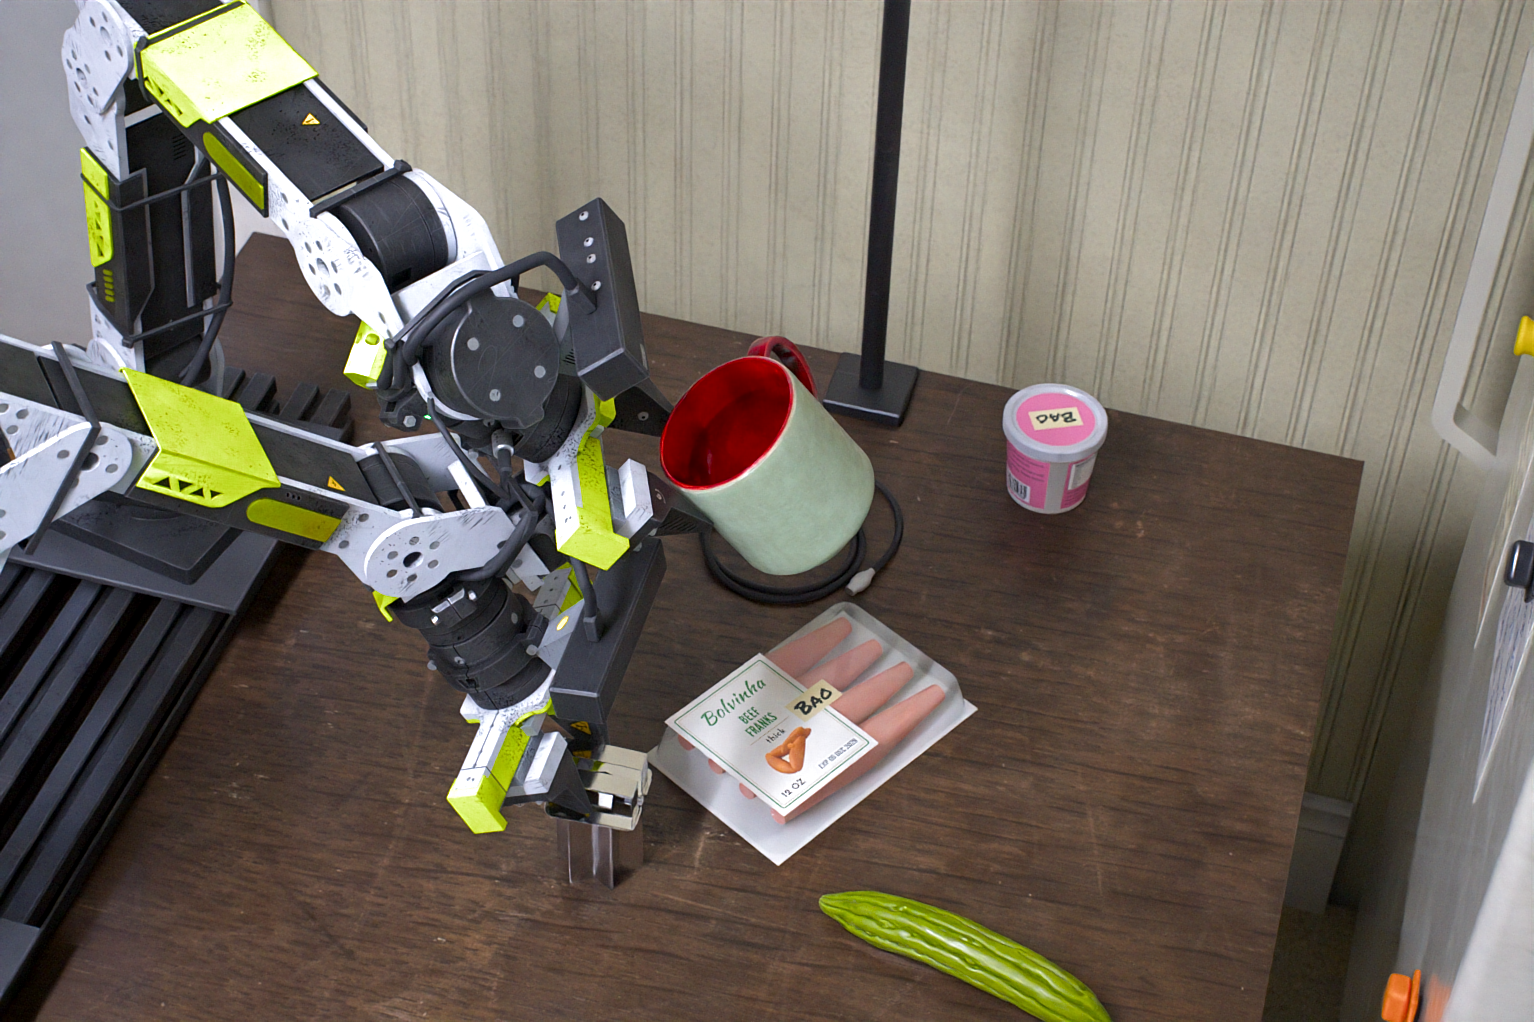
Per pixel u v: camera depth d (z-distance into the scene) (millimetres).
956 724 1752
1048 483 1875
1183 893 1657
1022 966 1571
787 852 1670
